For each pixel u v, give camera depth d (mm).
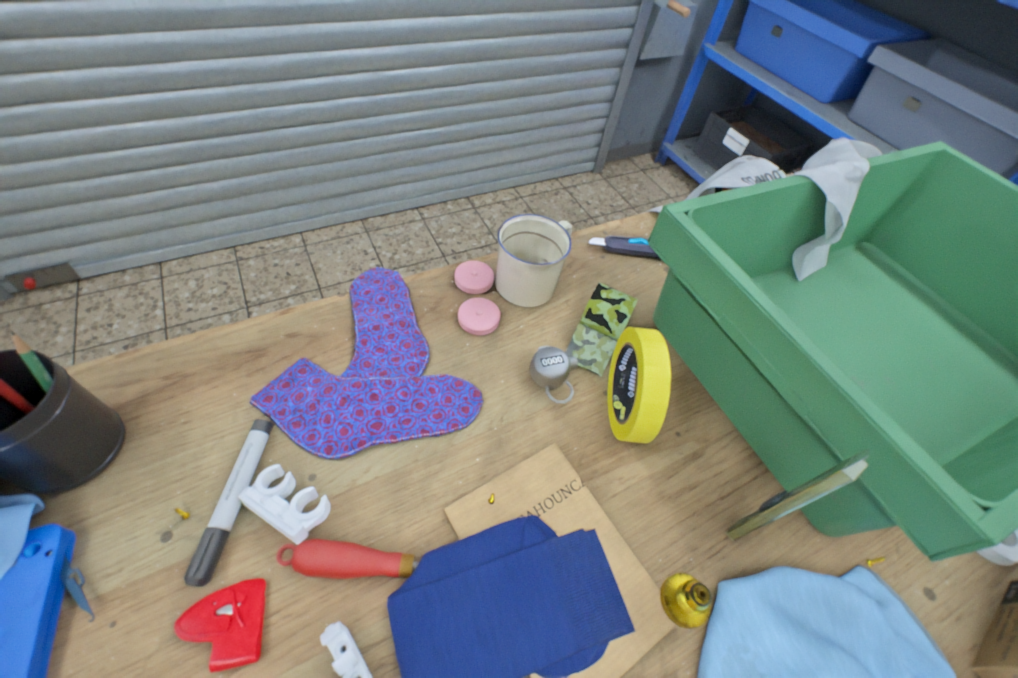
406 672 328
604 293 525
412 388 470
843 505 397
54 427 343
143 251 1643
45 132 1274
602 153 2319
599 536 408
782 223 571
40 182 1346
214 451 420
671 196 2349
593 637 354
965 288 637
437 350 517
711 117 2248
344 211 1900
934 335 619
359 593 365
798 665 345
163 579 356
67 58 1176
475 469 438
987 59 1604
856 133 1665
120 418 419
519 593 363
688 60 2232
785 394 392
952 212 632
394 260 1842
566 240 545
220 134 1472
